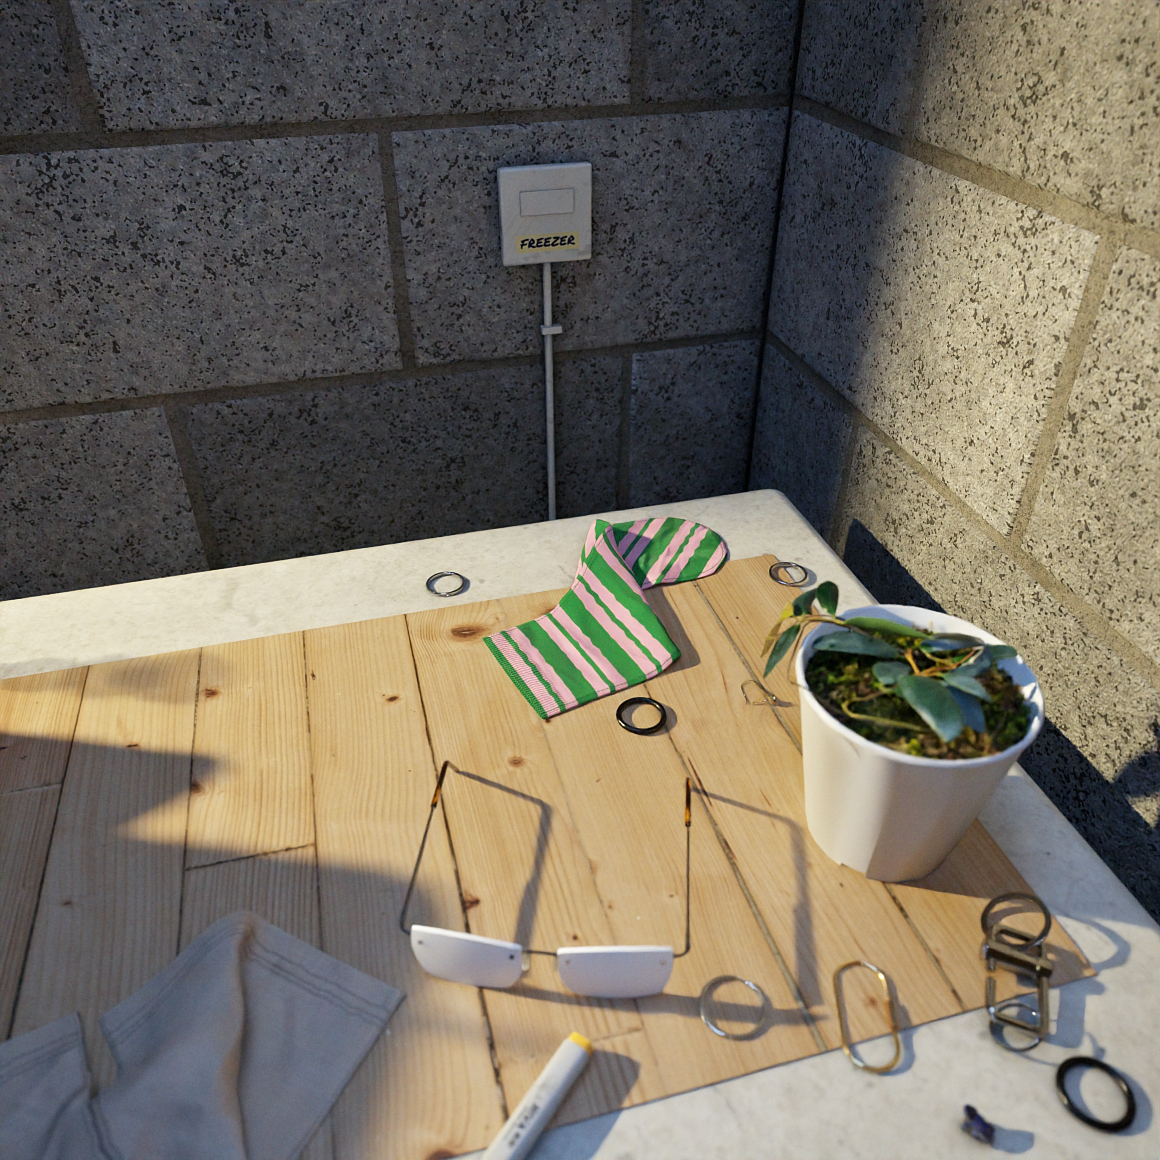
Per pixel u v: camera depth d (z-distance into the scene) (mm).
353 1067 434
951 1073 434
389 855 532
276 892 512
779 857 529
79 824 550
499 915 500
